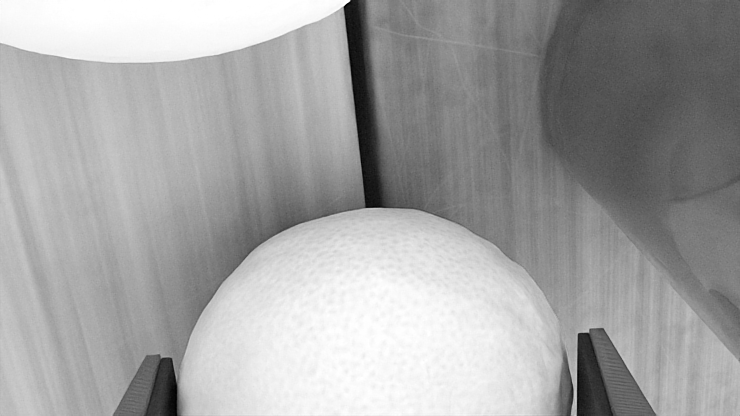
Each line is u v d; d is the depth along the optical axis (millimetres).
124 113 205
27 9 113
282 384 182
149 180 213
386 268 189
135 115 206
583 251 252
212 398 191
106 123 205
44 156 204
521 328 193
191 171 215
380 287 186
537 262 250
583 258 253
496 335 189
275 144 218
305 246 196
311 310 185
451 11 217
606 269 257
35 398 226
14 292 214
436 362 183
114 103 204
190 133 211
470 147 231
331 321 184
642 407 184
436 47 219
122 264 219
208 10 115
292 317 186
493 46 223
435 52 220
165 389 201
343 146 222
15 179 205
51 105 201
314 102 216
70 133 204
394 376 181
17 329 218
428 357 183
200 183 216
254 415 184
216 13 116
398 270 189
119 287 221
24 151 203
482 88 226
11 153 202
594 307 261
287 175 221
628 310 264
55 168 206
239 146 215
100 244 215
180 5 112
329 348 182
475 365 186
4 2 112
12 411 225
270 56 209
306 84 214
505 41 223
